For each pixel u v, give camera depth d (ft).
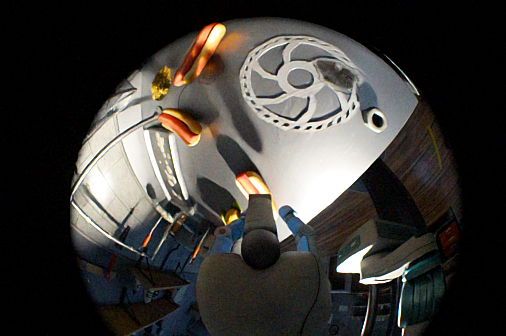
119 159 0.357
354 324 4.525
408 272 0.256
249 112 0.385
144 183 0.871
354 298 6.551
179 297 3.121
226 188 0.852
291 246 8.084
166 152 0.675
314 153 0.461
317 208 0.720
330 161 0.459
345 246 1.086
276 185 0.688
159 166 0.863
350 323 4.948
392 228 0.619
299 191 0.667
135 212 0.867
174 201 1.404
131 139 0.383
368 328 0.502
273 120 0.396
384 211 1.251
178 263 2.682
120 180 0.476
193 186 0.974
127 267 0.707
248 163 0.622
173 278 2.056
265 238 0.180
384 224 0.671
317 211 0.740
